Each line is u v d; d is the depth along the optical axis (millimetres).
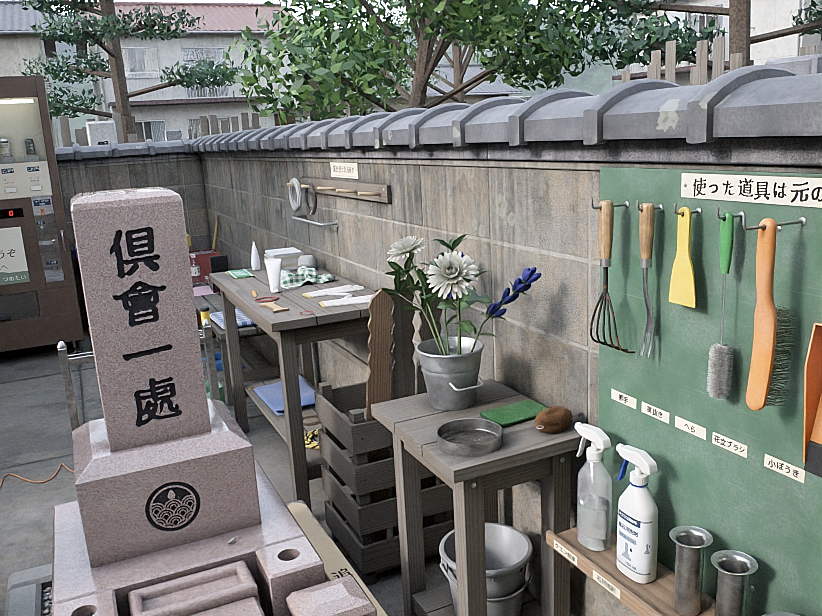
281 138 3332
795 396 1115
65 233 4724
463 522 1549
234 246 5035
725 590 1188
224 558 1697
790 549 1163
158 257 1671
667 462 1398
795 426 1123
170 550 1733
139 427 1722
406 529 1871
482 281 2003
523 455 1533
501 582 1695
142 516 1700
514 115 1596
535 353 1817
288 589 1635
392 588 2176
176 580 1636
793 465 1136
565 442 1576
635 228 1384
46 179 4619
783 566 1180
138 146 5461
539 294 1764
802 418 1109
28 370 4602
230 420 1912
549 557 1690
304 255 3219
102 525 1664
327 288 2818
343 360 3174
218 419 1874
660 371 1380
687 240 1222
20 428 3618
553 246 1683
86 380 4335
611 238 1378
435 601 1881
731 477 1256
